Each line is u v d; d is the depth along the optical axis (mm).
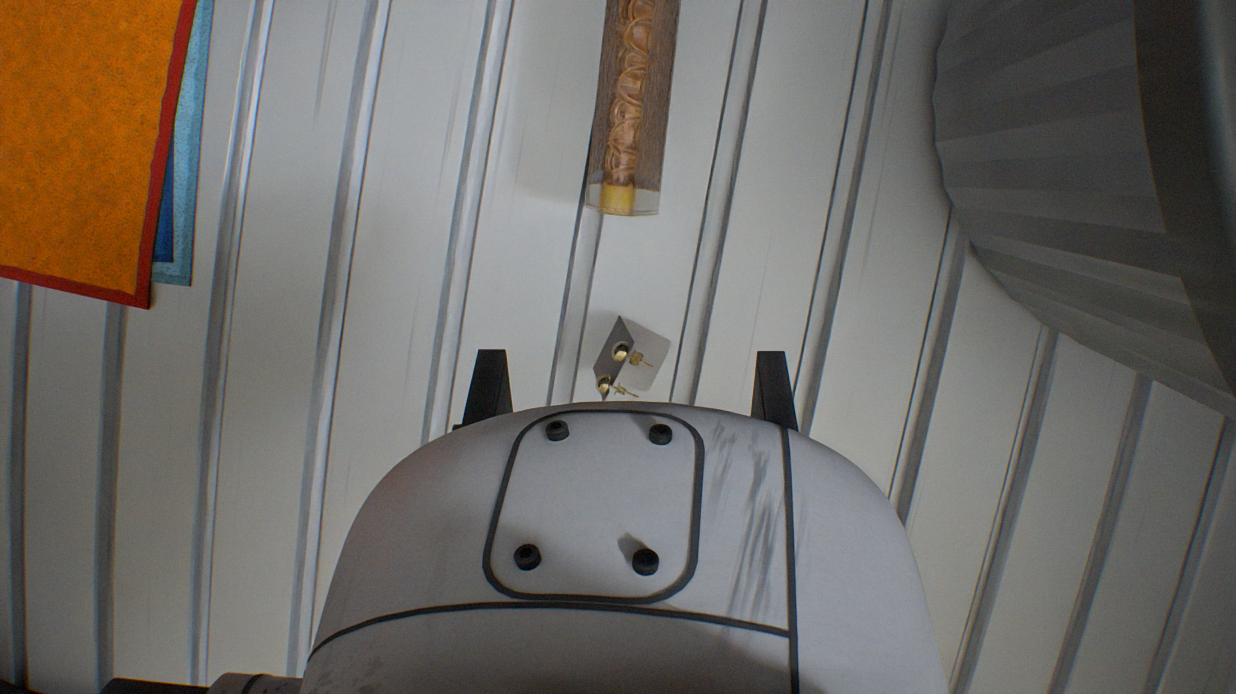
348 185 394
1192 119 152
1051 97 238
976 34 302
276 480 402
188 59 374
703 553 92
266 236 387
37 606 414
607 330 390
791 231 383
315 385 397
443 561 95
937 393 392
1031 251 293
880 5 381
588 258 398
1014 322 387
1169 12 153
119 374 409
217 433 412
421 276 388
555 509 96
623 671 80
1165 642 416
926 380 404
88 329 394
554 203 383
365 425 398
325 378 407
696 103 376
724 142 390
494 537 95
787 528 97
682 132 378
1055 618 407
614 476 99
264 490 403
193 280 390
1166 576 403
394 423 398
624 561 90
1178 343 220
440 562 95
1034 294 330
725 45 373
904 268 385
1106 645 408
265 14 385
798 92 375
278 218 386
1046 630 407
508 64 375
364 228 386
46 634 417
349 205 396
